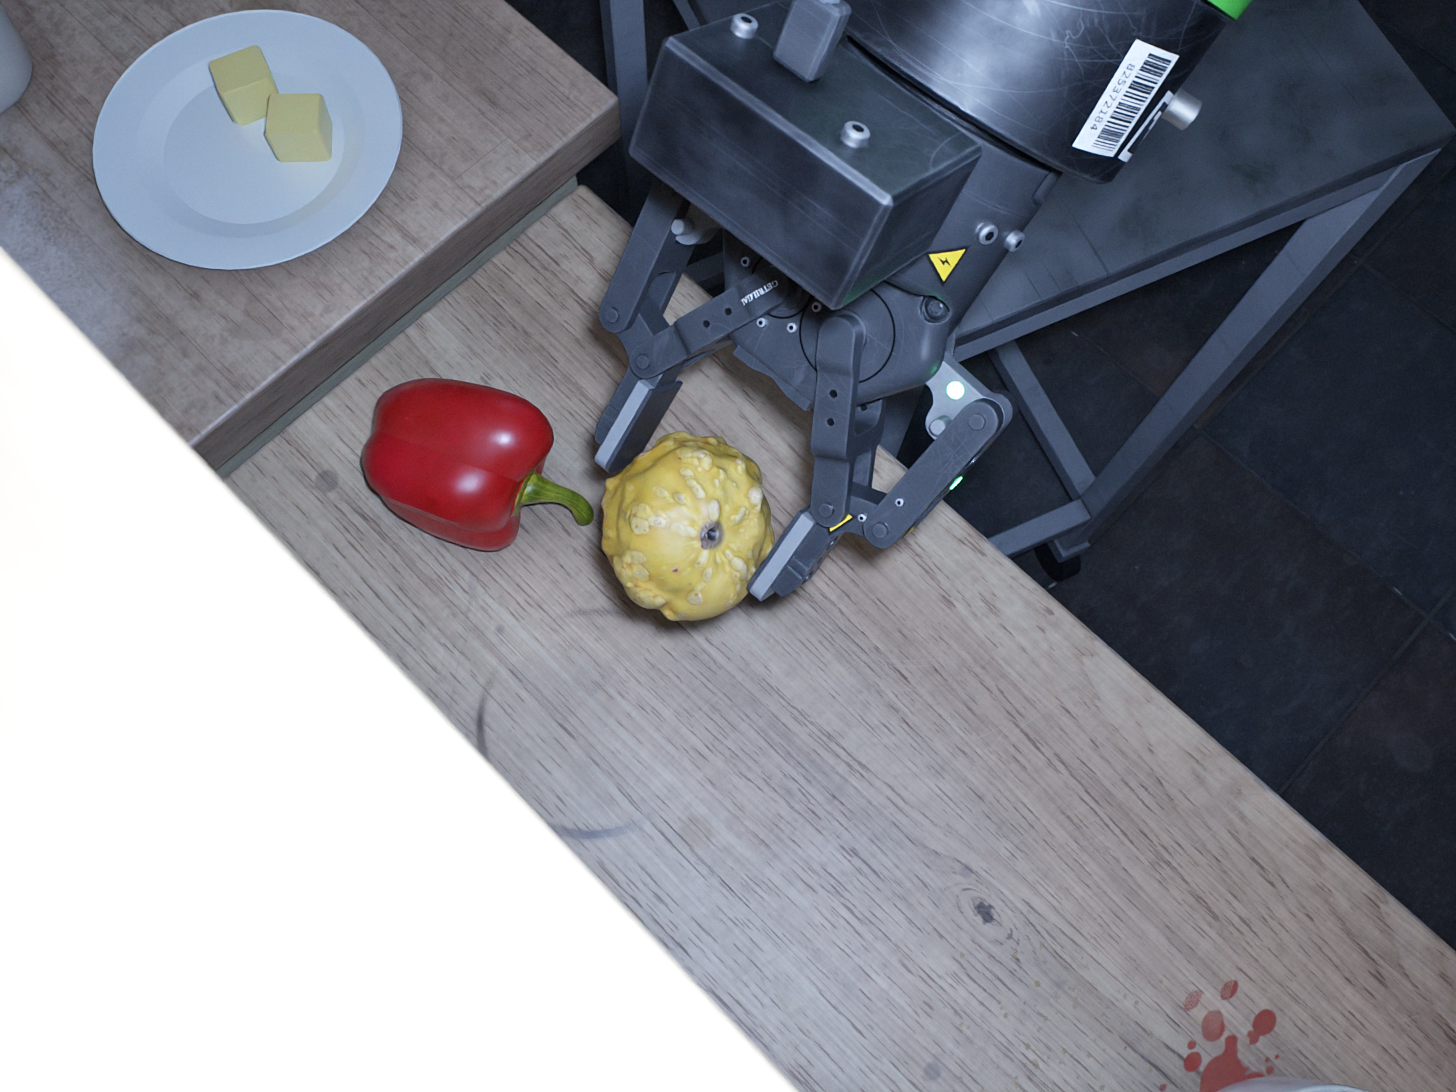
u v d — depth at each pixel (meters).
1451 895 1.425
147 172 0.670
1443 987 0.546
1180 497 1.581
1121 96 0.324
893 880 0.561
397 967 0.104
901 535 0.399
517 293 0.656
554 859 0.107
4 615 0.114
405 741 0.110
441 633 0.598
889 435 0.809
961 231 0.353
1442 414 1.617
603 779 0.575
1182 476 1.590
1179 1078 0.534
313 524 0.616
